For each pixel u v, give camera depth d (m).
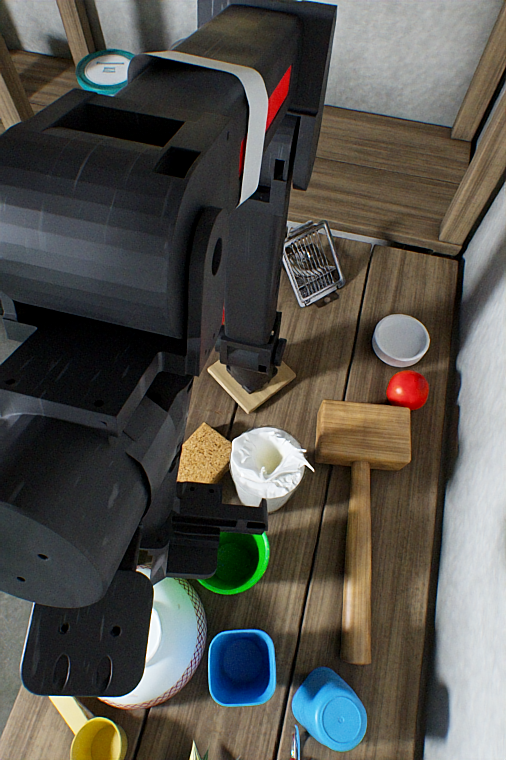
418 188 0.872
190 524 0.288
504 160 0.672
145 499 0.174
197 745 0.525
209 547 0.291
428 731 0.533
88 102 0.169
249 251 0.438
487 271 0.696
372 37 0.851
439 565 0.616
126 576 0.205
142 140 0.173
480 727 0.428
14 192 0.141
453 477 0.639
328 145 0.915
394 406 0.634
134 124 0.170
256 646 0.562
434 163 0.901
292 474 0.534
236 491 0.643
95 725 0.516
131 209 0.138
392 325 0.738
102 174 0.140
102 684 0.191
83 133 0.153
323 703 0.458
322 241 0.828
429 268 0.808
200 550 0.289
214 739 0.527
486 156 0.673
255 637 0.527
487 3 0.771
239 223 0.414
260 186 0.395
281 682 0.551
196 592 0.581
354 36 0.857
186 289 0.163
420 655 0.566
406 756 0.524
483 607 0.474
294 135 0.347
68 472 0.146
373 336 0.722
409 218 0.841
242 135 0.206
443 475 0.681
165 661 0.505
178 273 0.150
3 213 0.143
